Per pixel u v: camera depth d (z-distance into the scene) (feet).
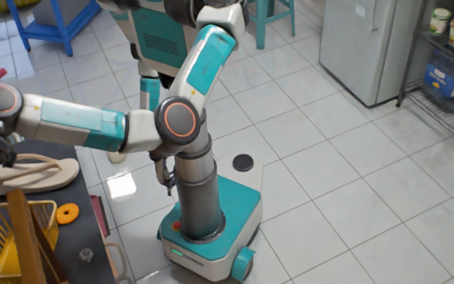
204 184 5.193
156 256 6.573
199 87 3.072
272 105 8.837
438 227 6.664
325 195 7.198
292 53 10.068
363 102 8.754
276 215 6.974
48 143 3.959
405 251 6.412
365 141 8.002
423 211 6.879
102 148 2.764
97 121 2.657
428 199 7.033
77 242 3.210
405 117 8.388
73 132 2.581
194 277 6.302
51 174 3.591
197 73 3.095
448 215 6.804
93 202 7.335
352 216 6.884
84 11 10.922
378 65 7.883
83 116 2.625
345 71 8.756
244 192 6.372
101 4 4.263
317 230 6.740
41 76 9.961
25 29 10.458
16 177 3.444
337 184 7.344
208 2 3.423
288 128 8.347
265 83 9.347
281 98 8.974
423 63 8.431
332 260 6.373
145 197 7.368
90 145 2.721
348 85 8.810
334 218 6.876
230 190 6.412
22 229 2.235
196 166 5.029
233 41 3.341
